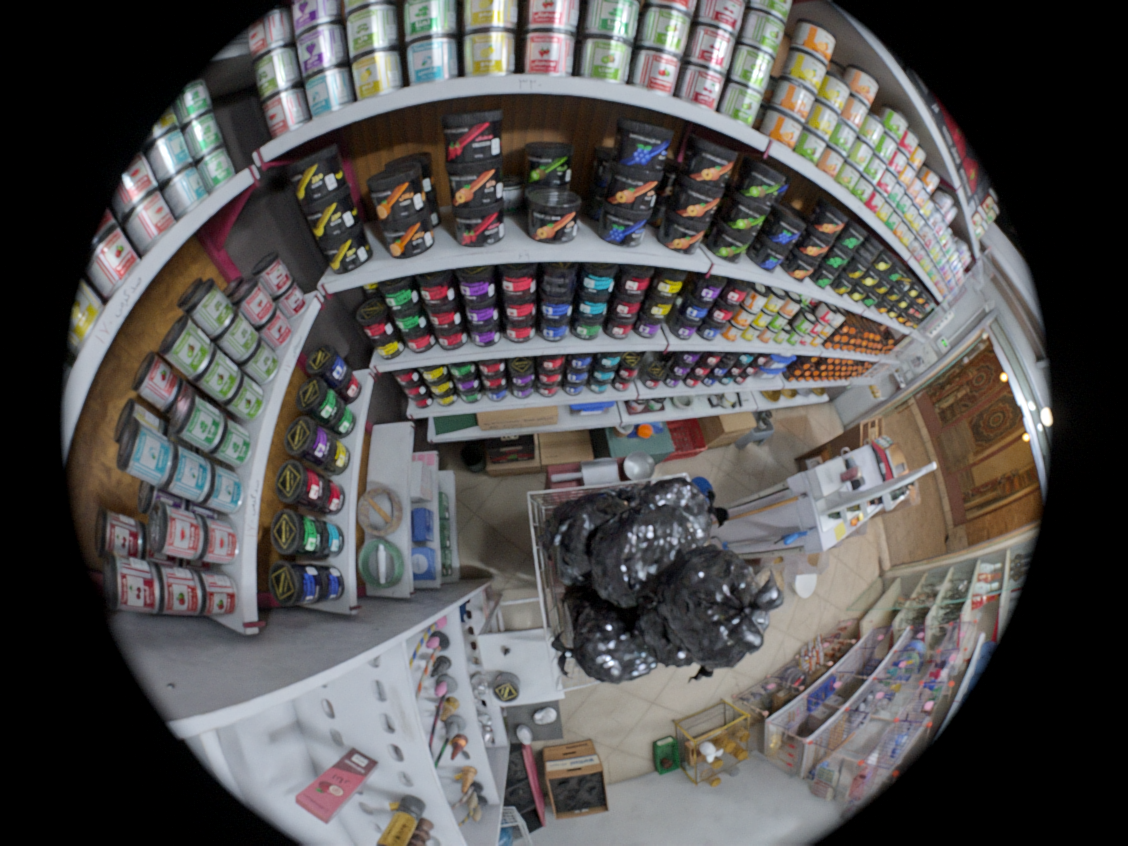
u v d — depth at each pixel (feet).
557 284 1.891
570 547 1.696
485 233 1.458
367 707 0.935
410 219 1.257
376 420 3.421
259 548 1.140
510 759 2.287
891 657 1.814
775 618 4.743
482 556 5.305
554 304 2.059
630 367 2.987
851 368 3.642
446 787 1.259
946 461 6.977
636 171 1.169
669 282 1.966
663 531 1.445
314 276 1.952
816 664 3.728
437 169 1.590
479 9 0.316
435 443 6.134
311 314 1.347
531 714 2.763
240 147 0.540
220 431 0.678
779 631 4.562
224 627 0.496
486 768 1.503
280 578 0.976
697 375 3.313
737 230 1.517
